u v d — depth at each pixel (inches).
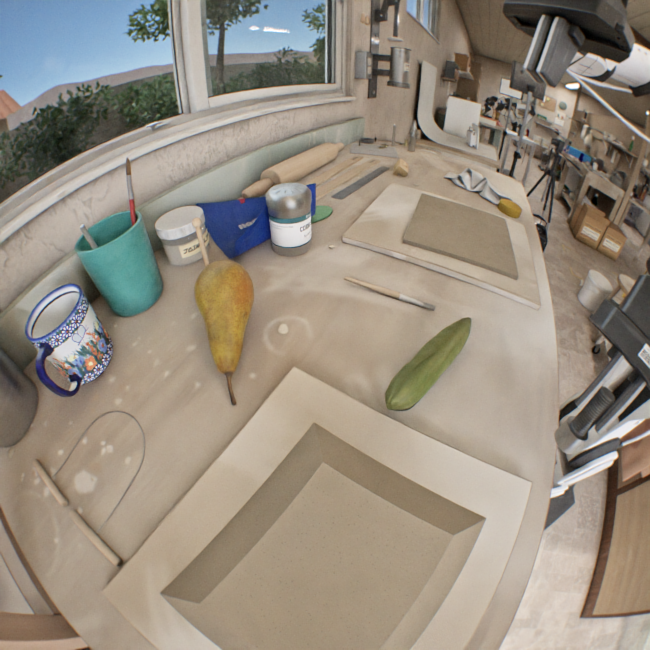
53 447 8.54
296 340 13.05
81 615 3.89
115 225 13.28
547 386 10.83
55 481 7.51
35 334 9.16
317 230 19.64
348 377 11.70
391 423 9.75
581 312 62.72
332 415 10.03
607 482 30.60
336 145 31.10
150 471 8.66
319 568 5.76
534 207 114.24
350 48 30.07
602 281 58.81
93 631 3.57
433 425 10.10
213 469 8.53
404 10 36.18
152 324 13.71
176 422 10.15
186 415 10.39
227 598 4.98
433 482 8.15
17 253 10.08
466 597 5.21
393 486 7.75
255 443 9.26
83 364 10.20
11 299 10.43
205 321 11.43
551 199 63.55
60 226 12.24
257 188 21.68
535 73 4.69
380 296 15.01
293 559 5.93
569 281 72.72
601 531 24.42
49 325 10.33
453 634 4.35
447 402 10.74
